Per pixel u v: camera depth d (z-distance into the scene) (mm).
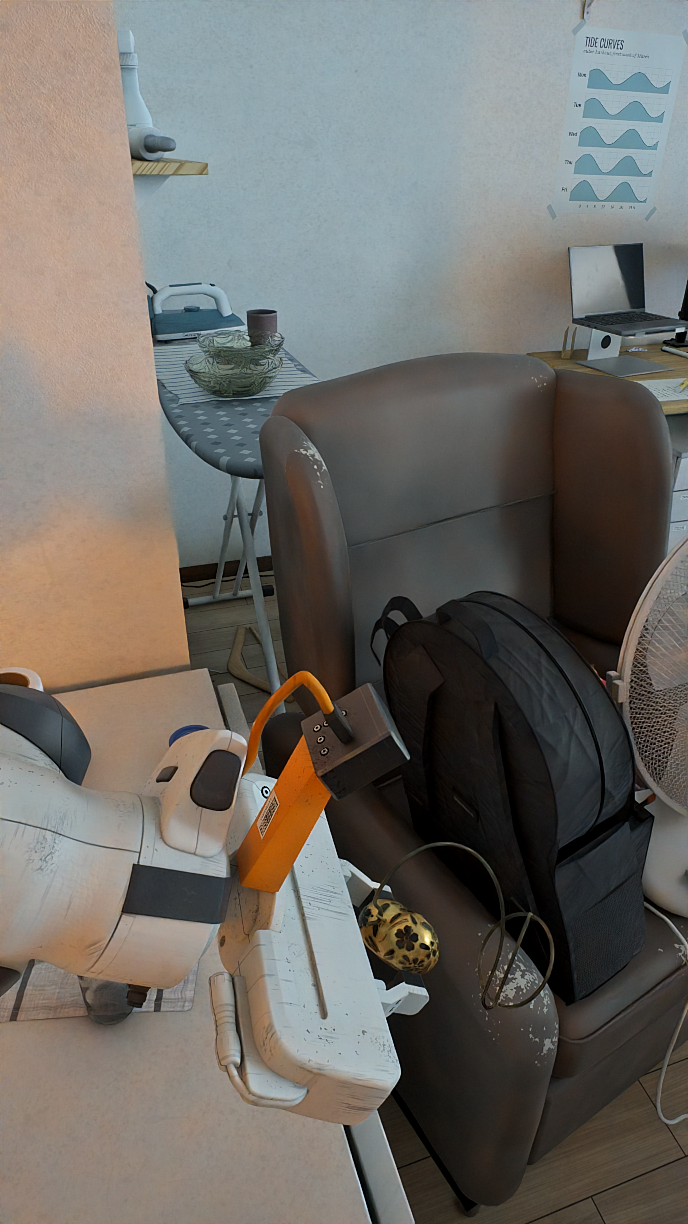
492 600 940
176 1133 556
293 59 2107
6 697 448
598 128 2456
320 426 1080
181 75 2045
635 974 1009
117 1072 592
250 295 2372
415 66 2209
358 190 2322
